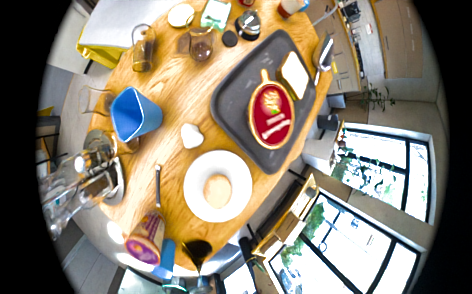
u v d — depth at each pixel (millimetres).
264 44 229
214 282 1331
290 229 1055
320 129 1933
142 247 107
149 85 162
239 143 242
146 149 181
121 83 127
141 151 176
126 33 126
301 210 1349
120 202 153
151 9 141
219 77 221
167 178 209
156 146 190
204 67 204
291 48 274
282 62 260
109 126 126
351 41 732
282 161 304
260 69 251
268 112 220
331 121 1492
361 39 685
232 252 1554
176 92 191
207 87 216
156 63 159
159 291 853
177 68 182
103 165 122
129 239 95
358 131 1303
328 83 397
